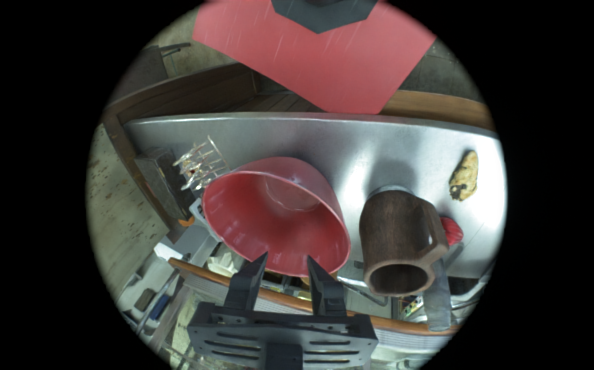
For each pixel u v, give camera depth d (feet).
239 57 1.153
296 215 1.587
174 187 1.671
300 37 0.992
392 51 0.907
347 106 1.178
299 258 1.418
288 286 6.058
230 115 1.260
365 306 5.825
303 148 1.208
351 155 1.143
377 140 1.035
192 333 0.410
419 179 1.105
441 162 0.994
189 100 2.330
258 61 1.142
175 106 2.142
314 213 1.505
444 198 1.130
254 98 3.597
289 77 1.161
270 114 1.192
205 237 5.130
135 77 2.759
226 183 1.168
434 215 0.818
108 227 1.551
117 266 1.648
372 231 0.997
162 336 1.433
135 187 1.813
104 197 1.492
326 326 0.465
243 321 0.457
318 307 0.616
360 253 1.762
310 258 0.743
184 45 3.588
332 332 0.410
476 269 1.453
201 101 2.536
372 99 1.105
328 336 0.408
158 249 5.071
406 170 1.096
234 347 0.430
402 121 0.963
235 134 1.289
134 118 1.686
